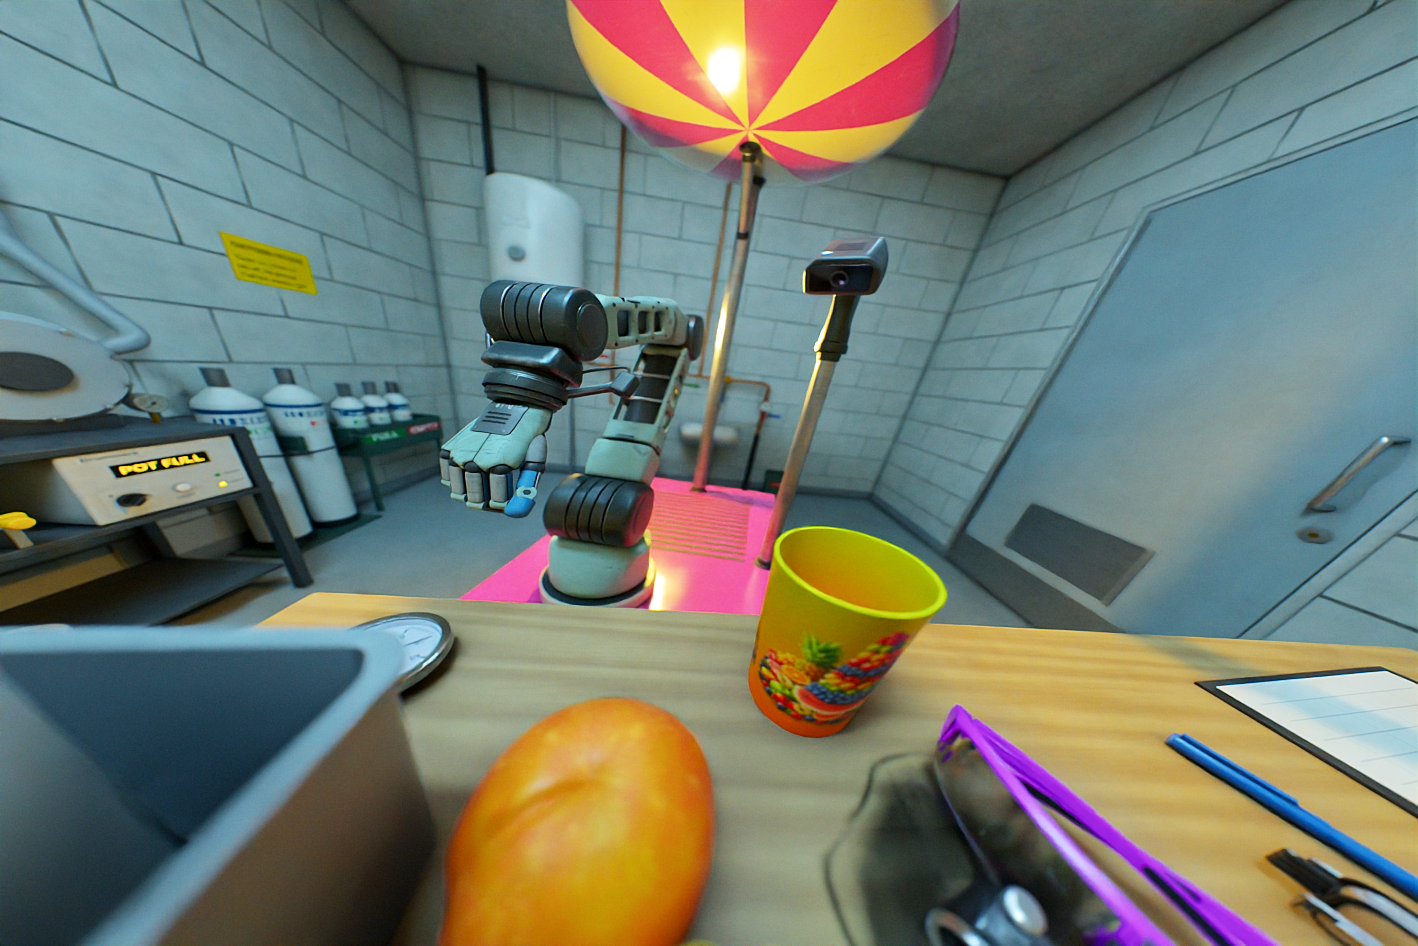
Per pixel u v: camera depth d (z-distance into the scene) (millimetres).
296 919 70
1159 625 1048
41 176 813
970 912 112
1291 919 133
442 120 1695
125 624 828
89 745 92
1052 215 1607
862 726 189
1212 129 1105
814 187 1882
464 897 85
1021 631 286
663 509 935
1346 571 770
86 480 702
